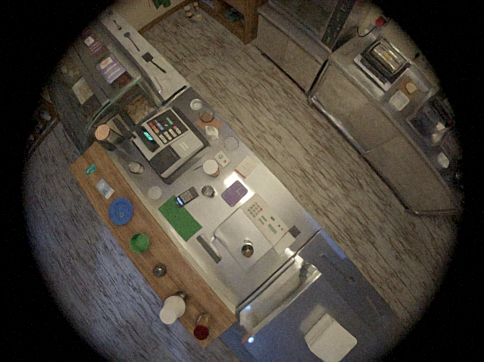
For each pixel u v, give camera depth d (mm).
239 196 1404
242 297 1304
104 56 1705
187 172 1433
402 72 1441
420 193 1833
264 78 2538
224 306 1098
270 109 2471
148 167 1439
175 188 1416
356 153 2385
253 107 2475
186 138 1307
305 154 2383
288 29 1835
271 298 1506
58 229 2245
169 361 2020
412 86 1551
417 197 1905
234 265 1336
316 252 1348
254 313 1489
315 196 2307
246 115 2459
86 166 1222
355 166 2360
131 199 1189
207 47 2618
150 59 1577
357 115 1927
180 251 1165
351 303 1292
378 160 2071
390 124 1662
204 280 1142
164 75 1556
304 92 2485
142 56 1572
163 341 2058
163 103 1516
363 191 2314
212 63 2576
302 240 1360
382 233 2238
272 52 2292
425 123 1486
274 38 2083
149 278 1119
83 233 2241
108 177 1210
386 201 2295
